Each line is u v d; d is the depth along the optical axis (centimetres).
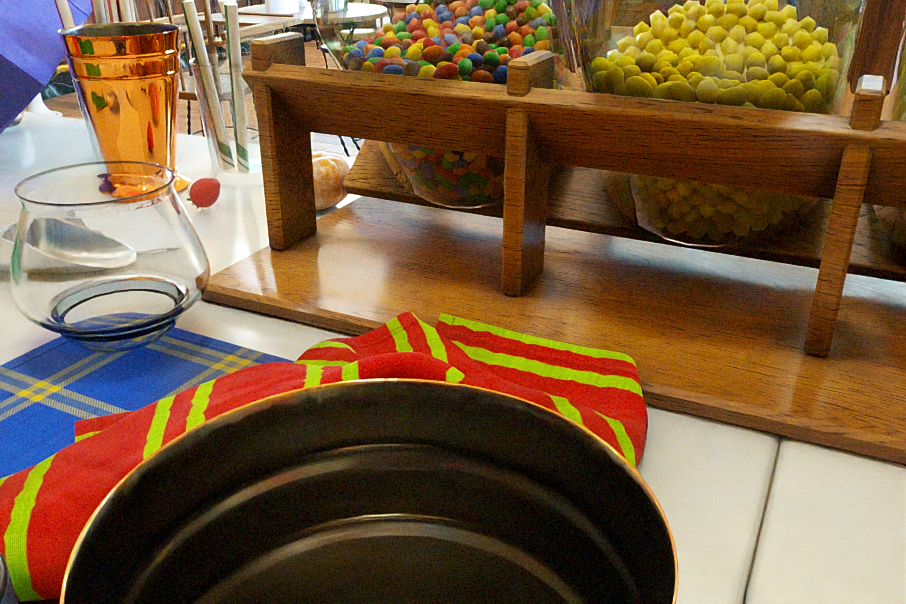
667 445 37.2
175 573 15.2
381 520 18.0
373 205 63.4
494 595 17.7
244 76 50.5
